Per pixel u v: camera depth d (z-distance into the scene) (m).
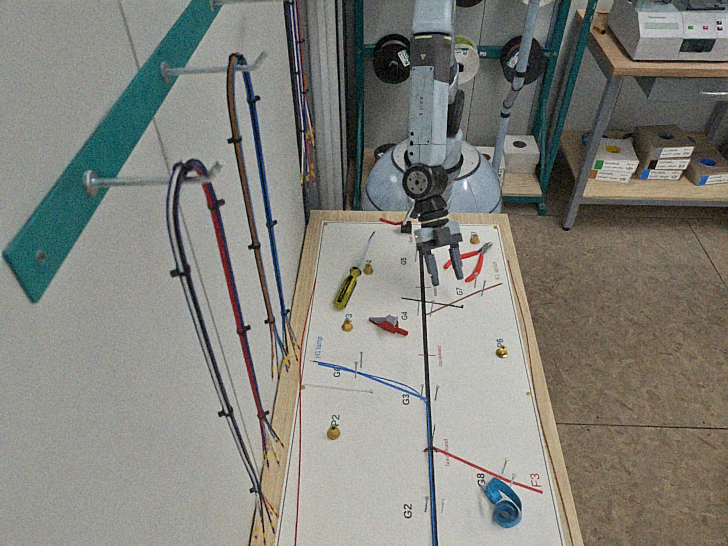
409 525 0.924
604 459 1.923
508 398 1.098
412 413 1.075
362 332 1.220
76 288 0.379
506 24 2.709
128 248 0.455
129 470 0.467
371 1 2.660
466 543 0.903
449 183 1.756
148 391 0.501
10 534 0.316
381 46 2.720
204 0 0.616
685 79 2.218
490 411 1.077
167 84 0.518
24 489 0.328
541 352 2.254
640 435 1.988
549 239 2.752
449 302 1.282
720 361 2.217
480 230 1.465
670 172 2.694
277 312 1.118
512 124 3.080
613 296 2.474
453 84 1.485
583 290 2.501
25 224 0.321
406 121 3.093
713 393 2.111
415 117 1.185
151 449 0.511
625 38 2.280
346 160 3.039
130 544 0.472
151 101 0.483
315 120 2.501
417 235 1.238
